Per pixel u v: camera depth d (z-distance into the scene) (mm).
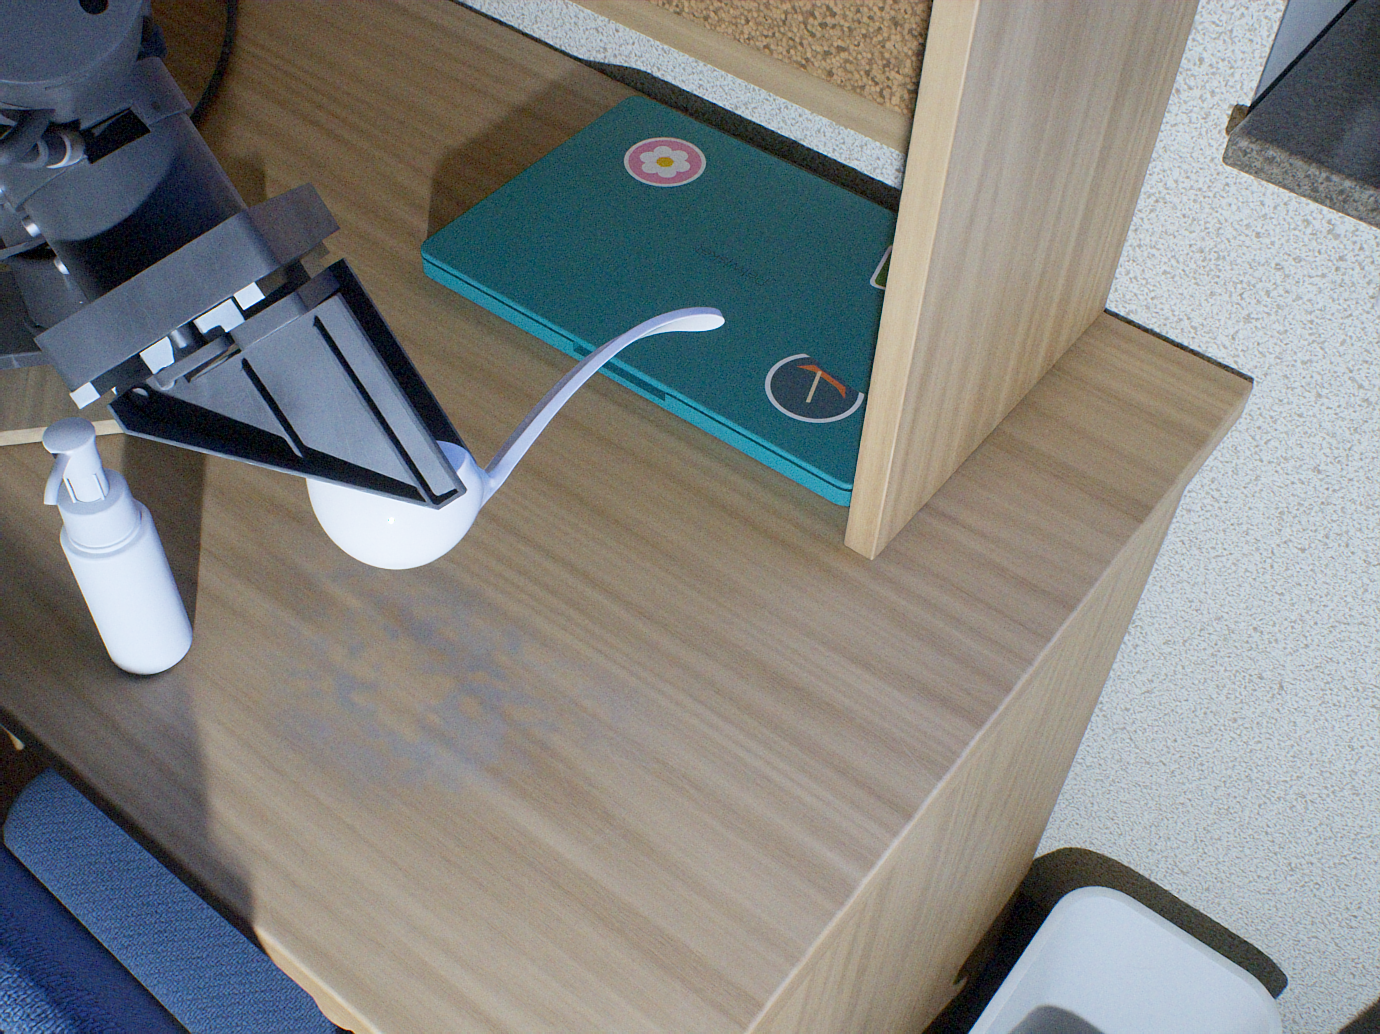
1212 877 1206
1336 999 1199
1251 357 890
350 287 488
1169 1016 1258
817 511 816
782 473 831
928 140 604
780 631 762
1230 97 802
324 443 470
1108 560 799
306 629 755
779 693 737
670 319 596
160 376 437
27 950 587
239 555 785
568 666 744
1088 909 1231
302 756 706
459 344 895
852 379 857
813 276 916
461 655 747
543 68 1090
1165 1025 1268
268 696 728
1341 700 1006
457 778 701
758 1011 631
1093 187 783
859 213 958
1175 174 850
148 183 439
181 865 670
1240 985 1180
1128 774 1195
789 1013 743
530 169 979
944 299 681
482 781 700
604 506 814
